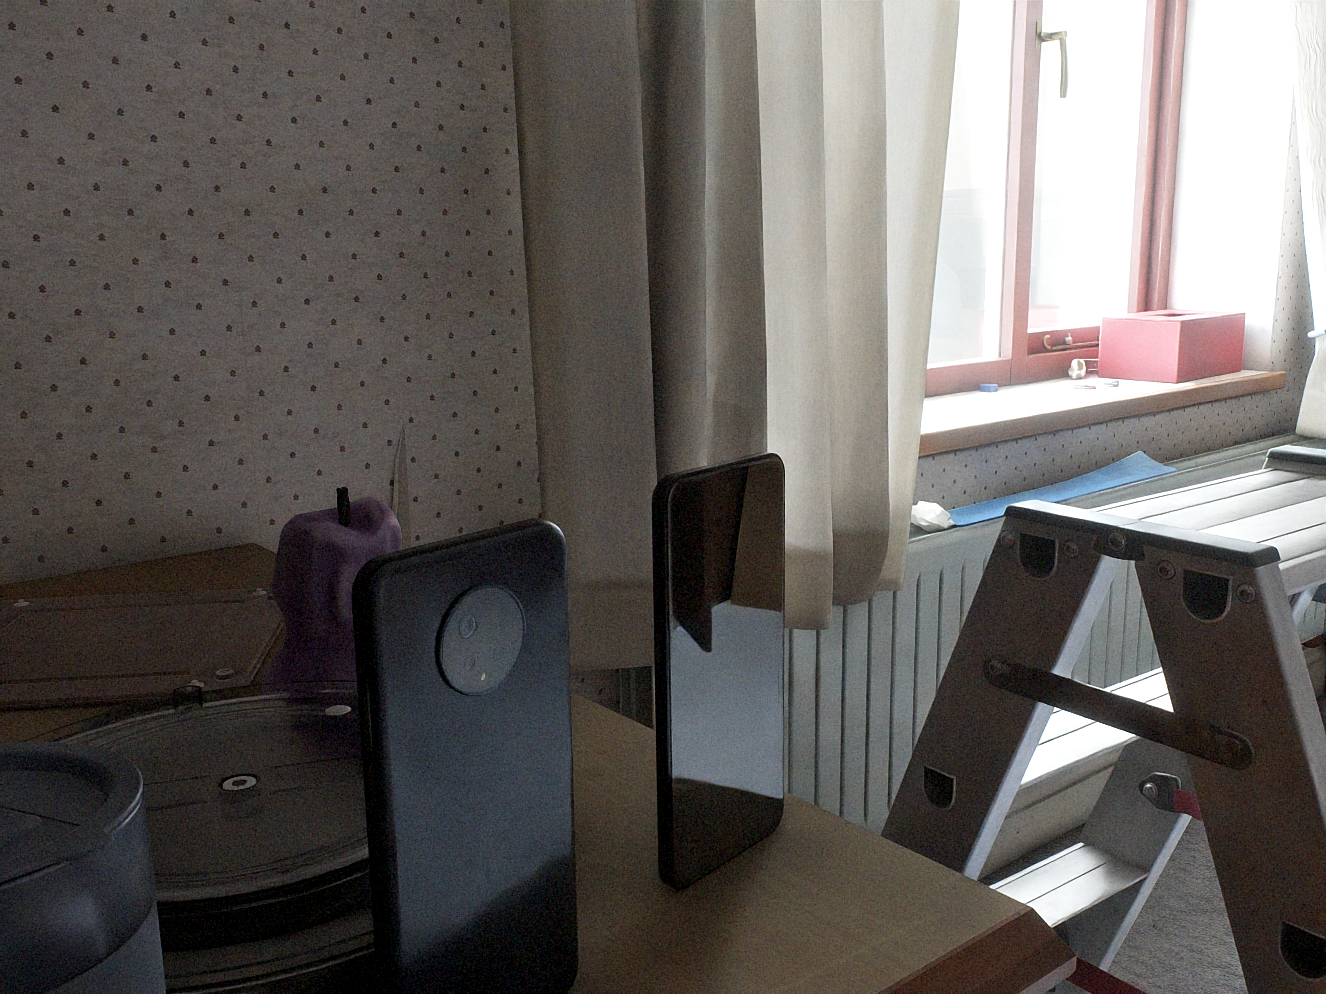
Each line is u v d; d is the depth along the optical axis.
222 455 1.084
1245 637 0.818
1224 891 0.856
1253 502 1.040
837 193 1.331
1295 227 2.288
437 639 0.366
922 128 1.416
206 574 0.991
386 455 1.184
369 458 1.173
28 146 0.952
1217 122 2.315
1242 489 1.092
